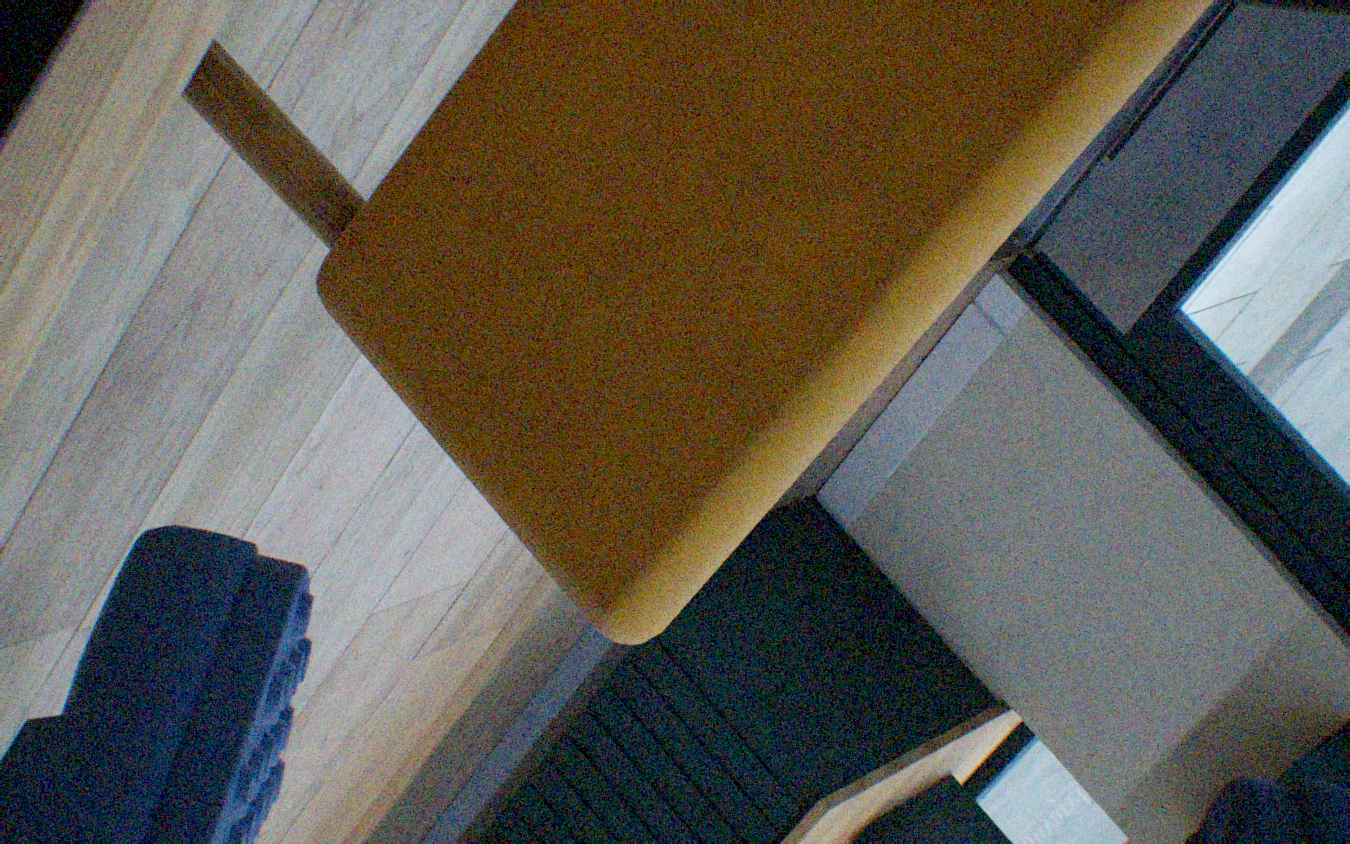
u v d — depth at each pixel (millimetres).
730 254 1054
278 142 1195
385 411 2966
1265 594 4009
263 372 2682
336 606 3316
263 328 2609
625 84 1071
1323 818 158
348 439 2954
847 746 3988
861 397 1050
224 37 2162
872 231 1024
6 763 137
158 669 146
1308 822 158
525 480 1109
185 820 137
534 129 1093
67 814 134
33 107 645
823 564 4297
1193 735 4119
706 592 4069
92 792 136
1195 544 4062
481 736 4171
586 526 1096
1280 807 159
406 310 1131
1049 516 4197
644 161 1070
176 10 657
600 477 1091
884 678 4165
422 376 1129
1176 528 4075
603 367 1086
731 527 1073
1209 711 4096
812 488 4388
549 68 1088
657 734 4033
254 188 2387
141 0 643
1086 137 996
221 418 2695
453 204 1115
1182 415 4071
